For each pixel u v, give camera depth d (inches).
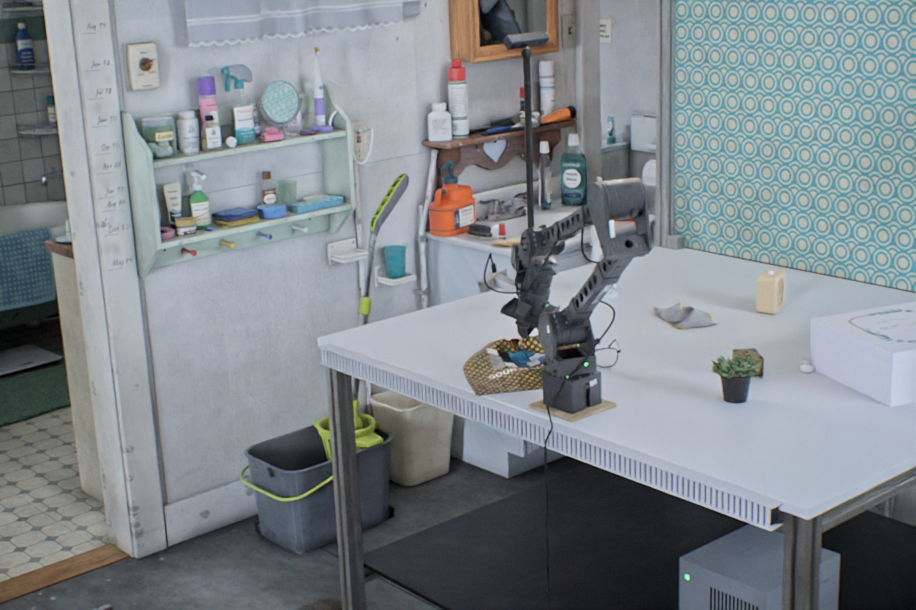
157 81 149.54
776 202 145.71
